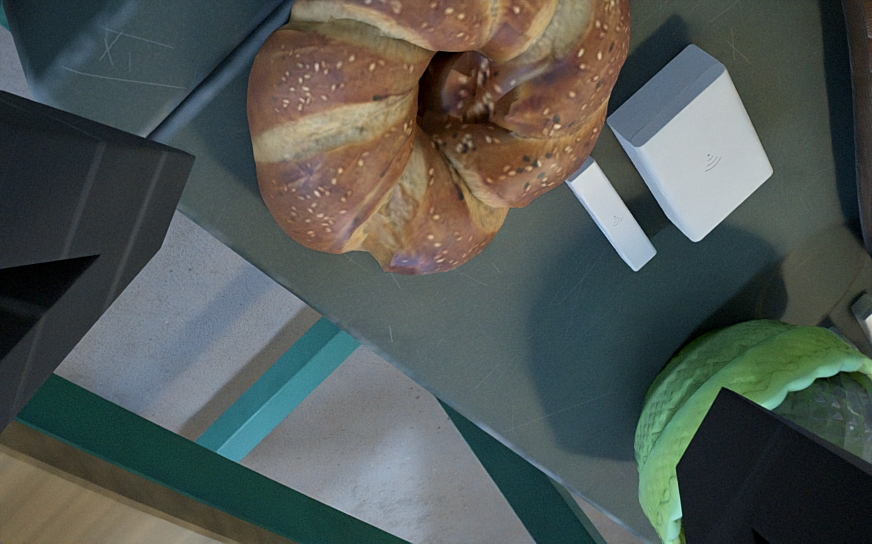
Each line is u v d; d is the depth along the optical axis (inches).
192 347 45.44
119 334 43.19
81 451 11.68
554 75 10.95
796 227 17.06
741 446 3.83
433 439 57.03
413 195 11.03
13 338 2.93
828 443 3.58
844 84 15.47
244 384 48.16
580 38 10.79
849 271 18.73
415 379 14.87
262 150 10.55
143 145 3.36
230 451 42.24
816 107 15.46
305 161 10.33
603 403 17.38
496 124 11.38
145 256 3.88
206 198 11.47
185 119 10.80
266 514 14.62
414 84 10.52
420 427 55.90
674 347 17.40
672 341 17.27
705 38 13.53
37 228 2.70
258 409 41.67
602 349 16.47
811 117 15.55
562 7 10.85
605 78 11.23
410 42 10.18
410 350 14.42
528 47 10.93
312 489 54.86
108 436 12.65
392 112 10.44
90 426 12.47
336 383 50.93
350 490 56.37
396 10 9.81
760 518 3.52
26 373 3.11
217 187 11.45
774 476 3.55
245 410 42.06
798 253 17.54
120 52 10.00
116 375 44.38
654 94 13.33
